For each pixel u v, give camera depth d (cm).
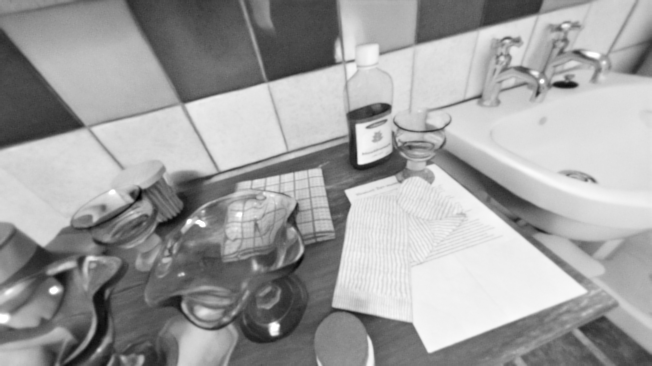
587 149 56.7
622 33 60.3
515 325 21.1
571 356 79.9
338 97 47.5
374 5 39.9
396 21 42.4
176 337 24.9
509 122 50.3
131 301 29.2
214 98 40.9
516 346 19.9
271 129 47.2
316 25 39.1
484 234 28.5
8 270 25.1
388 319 23.1
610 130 56.1
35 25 29.9
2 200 41.1
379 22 41.7
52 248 34.3
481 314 22.0
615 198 29.6
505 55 47.5
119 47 33.5
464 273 25.2
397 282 25.2
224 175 51.1
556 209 34.0
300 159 48.9
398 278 25.6
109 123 38.5
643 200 28.7
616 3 54.4
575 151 56.9
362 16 40.4
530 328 20.7
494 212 30.9
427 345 20.9
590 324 85.8
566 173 52.3
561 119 55.1
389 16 41.6
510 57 47.4
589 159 54.5
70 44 31.8
